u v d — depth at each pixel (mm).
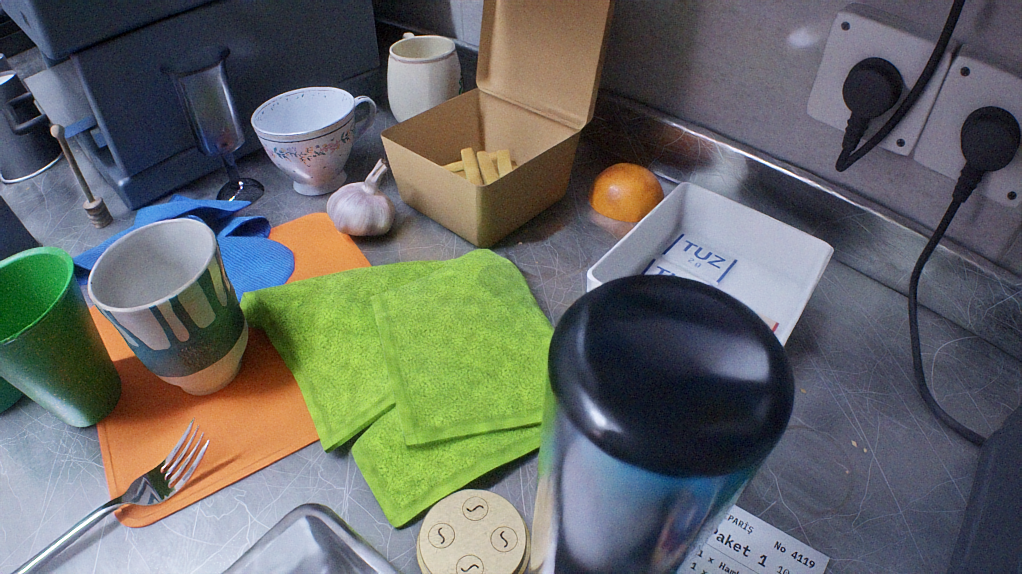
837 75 360
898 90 331
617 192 483
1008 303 362
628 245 402
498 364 350
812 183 436
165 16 433
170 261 342
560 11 446
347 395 345
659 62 501
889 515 295
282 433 336
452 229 471
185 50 459
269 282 427
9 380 277
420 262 423
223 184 536
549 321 385
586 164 556
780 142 462
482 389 339
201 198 519
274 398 355
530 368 353
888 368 373
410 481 308
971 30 310
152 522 290
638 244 418
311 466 323
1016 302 357
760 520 293
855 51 342
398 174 478
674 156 518
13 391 341
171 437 331
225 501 305
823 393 359
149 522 290
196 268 351
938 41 297
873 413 347
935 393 356
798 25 396
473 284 384
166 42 442
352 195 445
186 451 313
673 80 501
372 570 236
